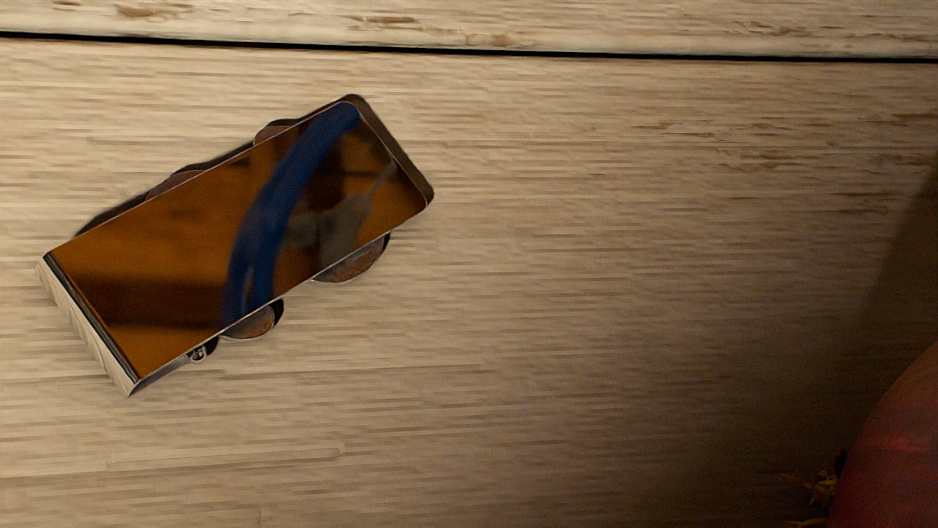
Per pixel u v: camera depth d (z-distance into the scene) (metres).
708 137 0.213
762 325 0.203
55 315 0.176
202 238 0.179
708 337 0.200
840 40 0.227
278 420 0.178
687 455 0.192
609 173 0.206
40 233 0.180
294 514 0.174
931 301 0.212
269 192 0.186
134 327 0.171
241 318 0.176
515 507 0.182
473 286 0.193
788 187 0.213
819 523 0.189
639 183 0.207
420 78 0.204
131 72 0.192
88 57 0.191
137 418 0.174
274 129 0.192
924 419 0.150
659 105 0.213
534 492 0.184
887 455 0.153
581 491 0.185
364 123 0.196
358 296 0.188
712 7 0.223
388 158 0.194
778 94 0.220
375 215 0.190
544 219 0.200
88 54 0.191
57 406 0.172
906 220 0.217
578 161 0.205
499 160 0.202
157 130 0.189
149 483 0.171
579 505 0.185
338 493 0.177
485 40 0.210
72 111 0.187
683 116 0.213
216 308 0.176
